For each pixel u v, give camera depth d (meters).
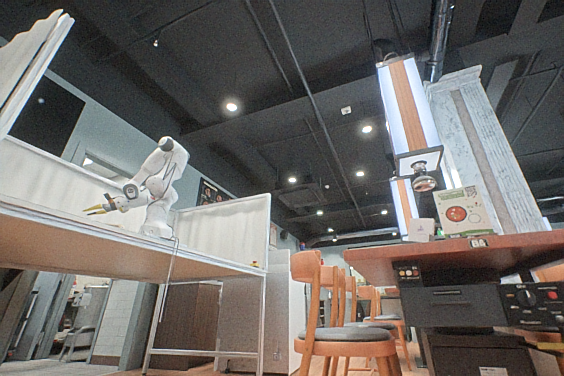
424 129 1.486
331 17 2.502
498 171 1.990
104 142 2.697
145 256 1.540
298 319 2.596
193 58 2.877
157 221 1.385
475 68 2.363
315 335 0.954
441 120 2.331
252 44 2.739
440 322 0.751
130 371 2.497
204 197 4.074
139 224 2.581
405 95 1.619
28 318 3.450
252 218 2.634
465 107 2.329
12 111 0.826
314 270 1.016
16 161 1.765
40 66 0.919
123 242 1.106
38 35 0.958
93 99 2.662
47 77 2.231
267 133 4.115
